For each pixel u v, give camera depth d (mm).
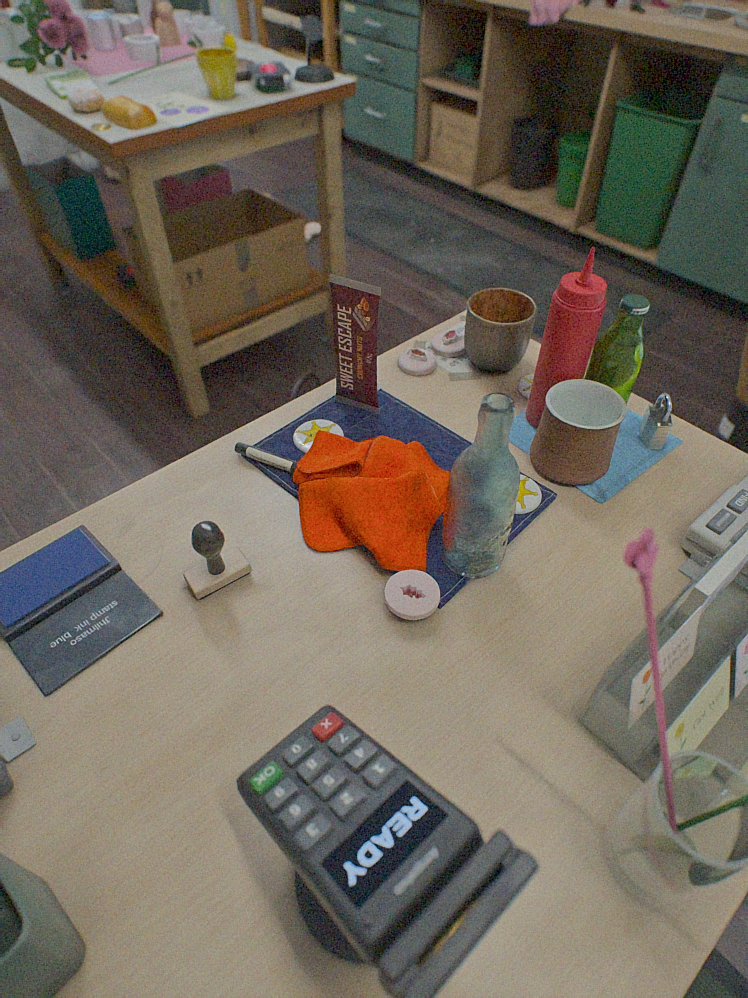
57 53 1824
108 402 2221
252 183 3514
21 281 2782
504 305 811
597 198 2867
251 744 489
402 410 755
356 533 602
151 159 1617
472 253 2961
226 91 1678
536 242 3045
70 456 2036
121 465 2009
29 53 1781
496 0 2579
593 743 491
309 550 617
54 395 2247
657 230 2665
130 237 2016
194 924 412
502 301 808
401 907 305
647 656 541
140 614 563
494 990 389
